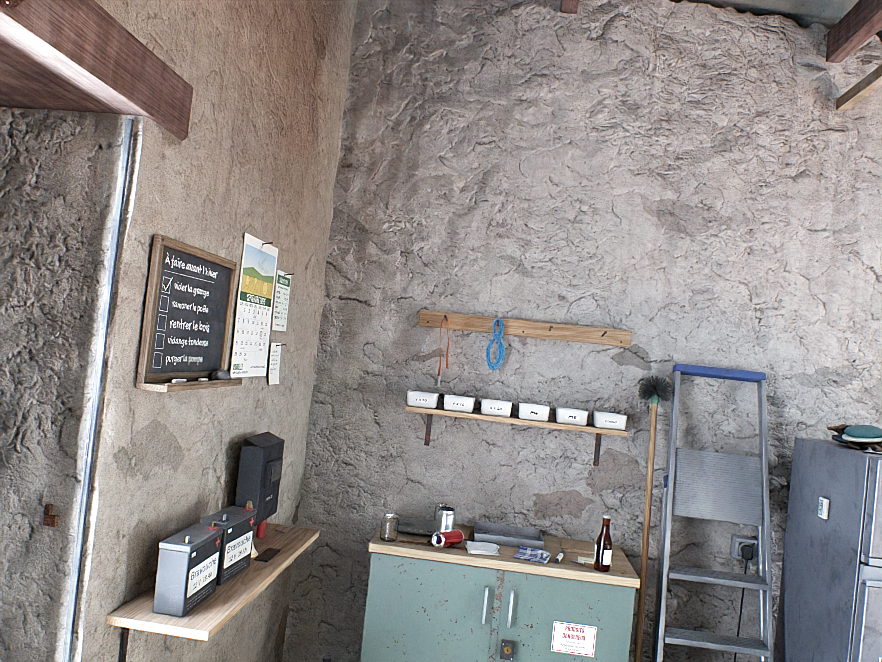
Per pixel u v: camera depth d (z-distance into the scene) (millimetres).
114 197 1462
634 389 2839
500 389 2900
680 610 2795
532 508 2865
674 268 2857
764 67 2843
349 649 2927
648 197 2874
